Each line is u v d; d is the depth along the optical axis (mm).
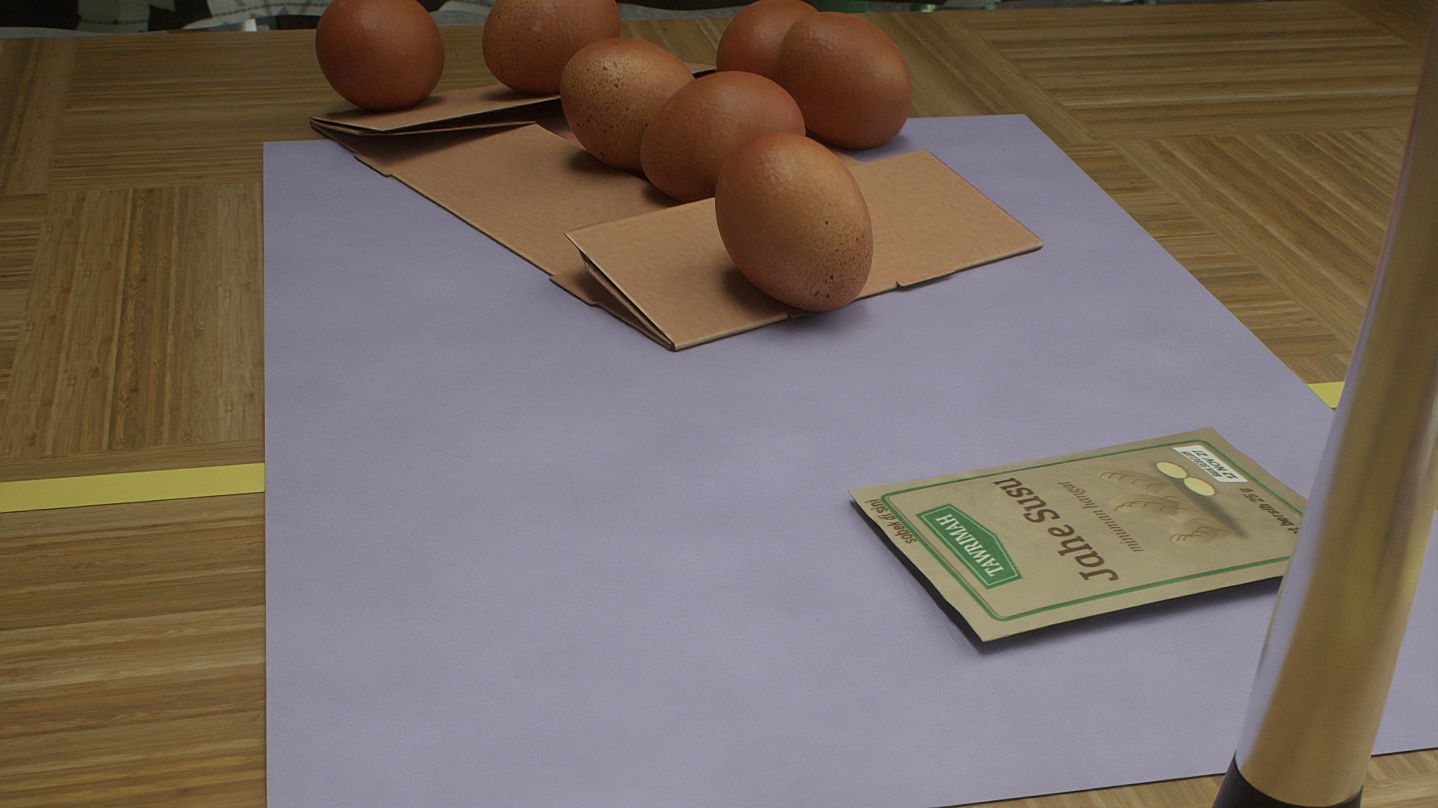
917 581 421
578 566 420
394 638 393
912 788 357
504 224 585
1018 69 756
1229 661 399
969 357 522
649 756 362
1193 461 463
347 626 396
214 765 356
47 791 347
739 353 518
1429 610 419
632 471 458
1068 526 430
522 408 484
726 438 475
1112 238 602
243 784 351
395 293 543
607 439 472
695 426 480
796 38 635
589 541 430
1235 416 497
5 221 578
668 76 596
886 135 655
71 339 509
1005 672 392
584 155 626
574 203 596
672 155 575
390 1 632
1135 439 484
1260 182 655
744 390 499
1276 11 848
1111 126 700
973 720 377
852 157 657
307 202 600
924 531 432
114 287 540
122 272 549
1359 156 683
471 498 444
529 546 427
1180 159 672
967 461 470
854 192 516
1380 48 804
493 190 607
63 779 350
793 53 637
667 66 597
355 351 509
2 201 592
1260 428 492
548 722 370
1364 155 684
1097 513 435
